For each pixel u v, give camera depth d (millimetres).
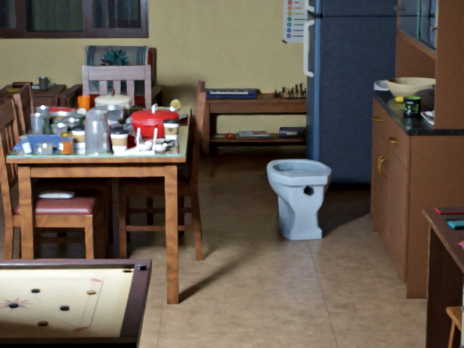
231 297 5860
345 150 8014
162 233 7018
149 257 6535
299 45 9304
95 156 5544
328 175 6800
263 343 5238
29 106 6635
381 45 7862
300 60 9330
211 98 9107
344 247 6721
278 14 9247
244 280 6127
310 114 8102
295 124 9442
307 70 7926
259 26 9265
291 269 6313
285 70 9345
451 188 5713
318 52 7864
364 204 7697
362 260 6471
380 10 7811
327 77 7902
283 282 6093
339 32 7837
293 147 9475
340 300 5811
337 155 8021
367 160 8033
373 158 6886
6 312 3775
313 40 7902
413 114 5985
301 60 9330
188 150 8750
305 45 7889
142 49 9129
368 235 6966
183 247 6727
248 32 9273
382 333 5359
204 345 5216
